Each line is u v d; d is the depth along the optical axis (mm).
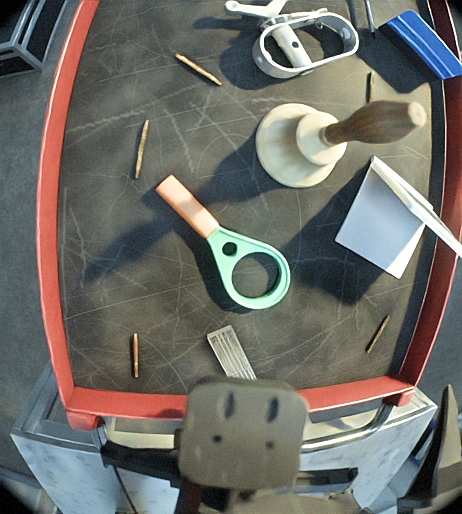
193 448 95
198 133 247
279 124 238
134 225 255
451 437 109
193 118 243
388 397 348
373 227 296
